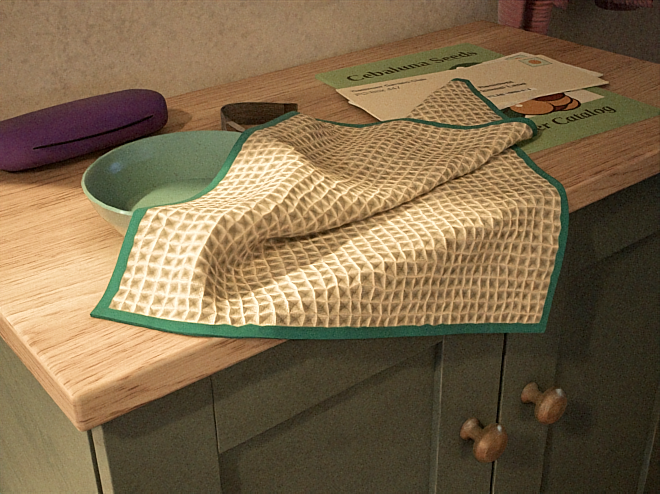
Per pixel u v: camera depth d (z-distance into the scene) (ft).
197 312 1.635
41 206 2.113
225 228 1.736
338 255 1.851
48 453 1.975
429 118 2.482
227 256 1.763
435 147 2.320
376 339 1.985
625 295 2.705
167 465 1.723
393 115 2.555
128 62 2.742
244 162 2.072
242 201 1.826
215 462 1.805
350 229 1.961
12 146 2.201
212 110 2.686
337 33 3.216
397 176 2.128
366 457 2.173
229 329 1.626
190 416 1.713
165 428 1.684
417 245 1.891
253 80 2.937
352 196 1.965
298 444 1.991
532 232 2.085
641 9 4.353
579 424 2.834
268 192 1.859
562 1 3.506
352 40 3.272
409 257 1.863
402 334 1.882
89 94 2.700
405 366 2.135
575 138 2.421
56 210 2.092
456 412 2.305
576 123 2.498
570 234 2.330
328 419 2.025
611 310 2.684
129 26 2.700
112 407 1.521
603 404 2.889
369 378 2.064
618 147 2.371
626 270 2.650
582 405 2.798
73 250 1.916
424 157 2.223
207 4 2.839
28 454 2.158
